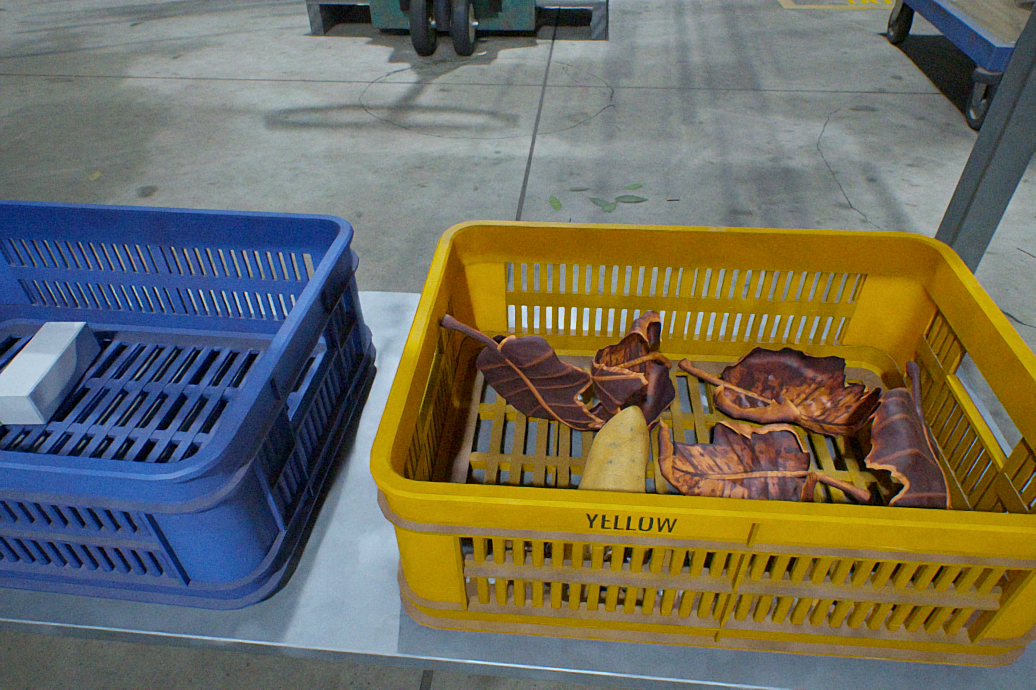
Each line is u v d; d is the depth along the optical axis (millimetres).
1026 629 417
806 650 440
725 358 659
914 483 463
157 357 699
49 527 439
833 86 1895
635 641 447
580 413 549
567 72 2013
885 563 385
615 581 410
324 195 1435
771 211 1358
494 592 475
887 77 1946
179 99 1882
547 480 570
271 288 656
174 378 674
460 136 1663
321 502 556
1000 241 1260
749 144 1605
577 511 365
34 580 484
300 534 514
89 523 430
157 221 621
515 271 617
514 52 2167
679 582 408
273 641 466
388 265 1224
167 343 691
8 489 412
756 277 602
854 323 625
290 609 484
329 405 575
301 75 2023
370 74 2022
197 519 415
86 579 465
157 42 2300
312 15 2303
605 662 452
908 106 1775
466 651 459
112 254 653
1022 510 441
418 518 390
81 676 666
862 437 581
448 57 2136
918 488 464
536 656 456
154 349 685
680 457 554
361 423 623
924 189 1421
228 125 1735
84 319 710
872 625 425
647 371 603
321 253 623
